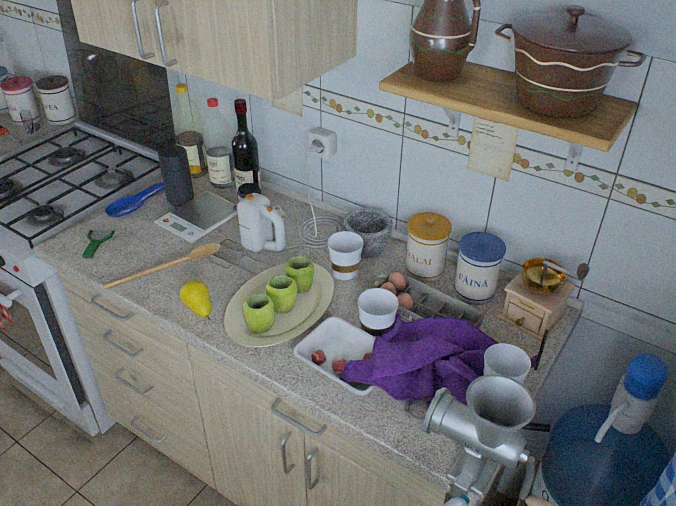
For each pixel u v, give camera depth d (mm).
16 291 1783
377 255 1652
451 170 1517
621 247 1369
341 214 1789
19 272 1737
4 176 1939
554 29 1055
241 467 1747
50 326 1852
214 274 1594
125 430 2245
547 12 1130
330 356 1371
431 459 1177
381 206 1707
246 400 1522
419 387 1295
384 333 1390
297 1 1245
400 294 1455
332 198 1800
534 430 1728
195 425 1779
